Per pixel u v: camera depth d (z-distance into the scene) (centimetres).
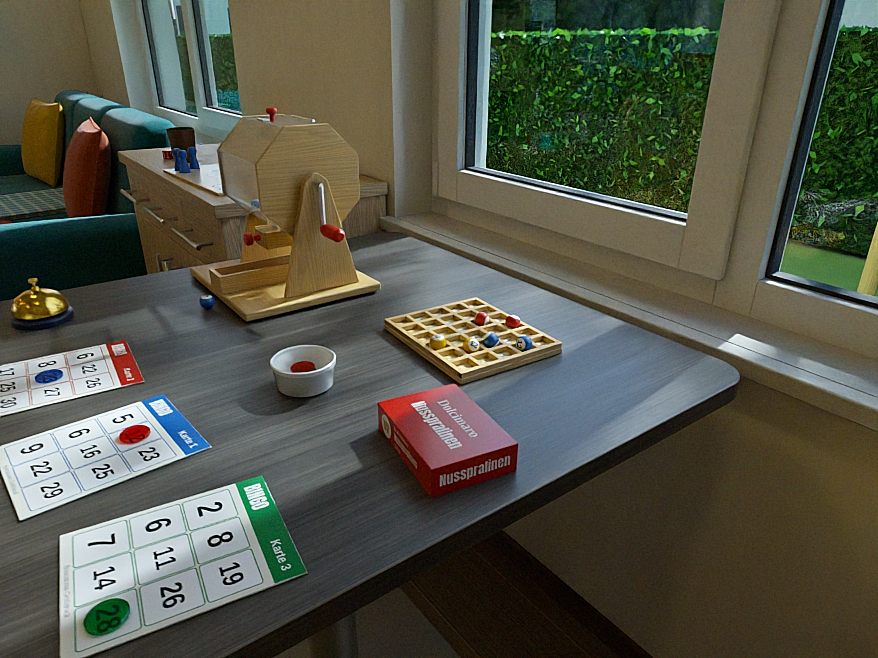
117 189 240.1
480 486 63.8
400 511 60.3
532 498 63.8
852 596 89.7
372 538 57.0
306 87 183.1
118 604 49.9
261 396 79.7
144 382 82.7
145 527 57.8
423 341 92.9
